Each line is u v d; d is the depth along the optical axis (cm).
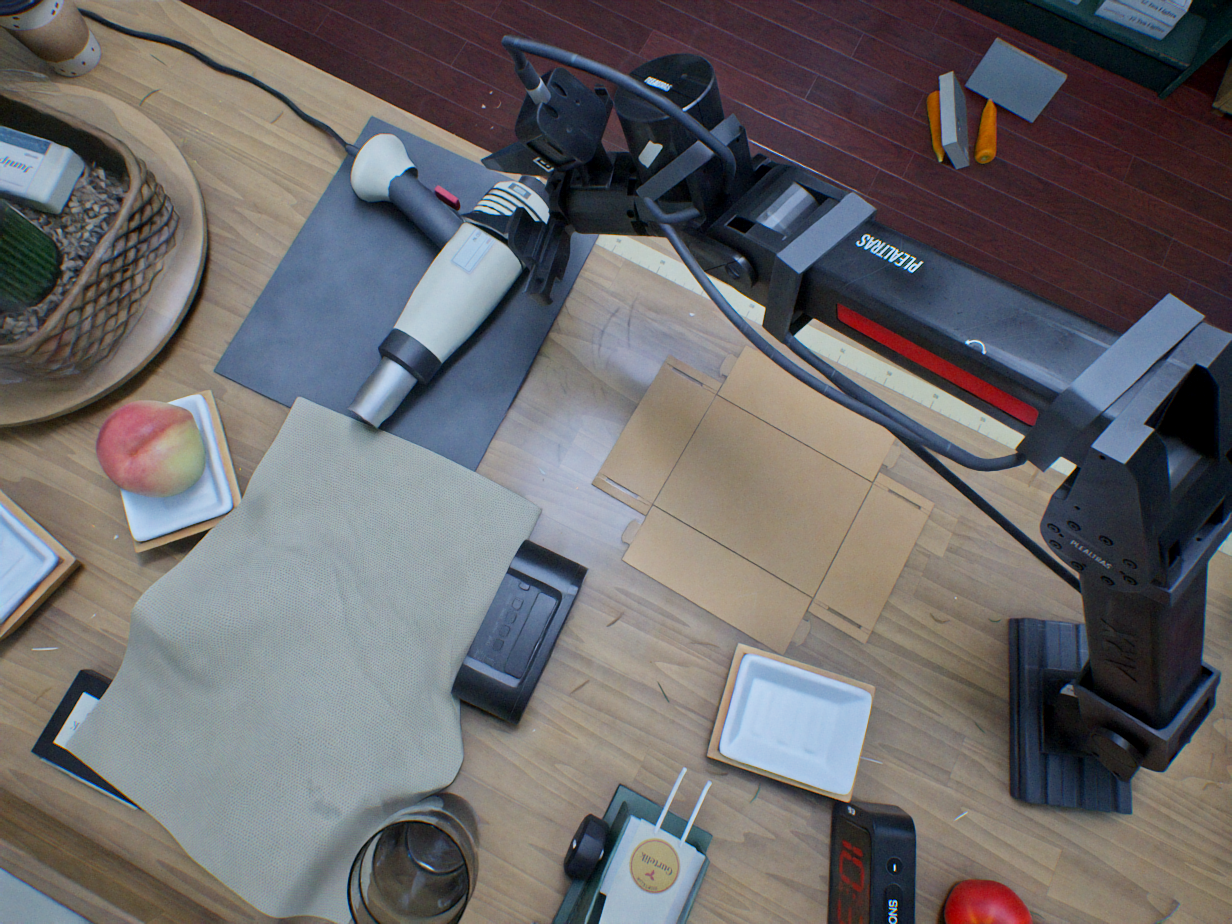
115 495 74.4
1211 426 40.8
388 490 75.1
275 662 68.1
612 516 75.3
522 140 50.3
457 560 73.9
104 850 67.2
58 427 75.7
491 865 68.4
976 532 76.0
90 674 69.4
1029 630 71.1
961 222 183.4
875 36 193.8
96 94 79.3
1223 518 41.9
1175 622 46.2
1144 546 37.8
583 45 190.9
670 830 68.3
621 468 76.1
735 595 73.8
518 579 67.5
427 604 72.6
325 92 84.4
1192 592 45.8
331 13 190.8
